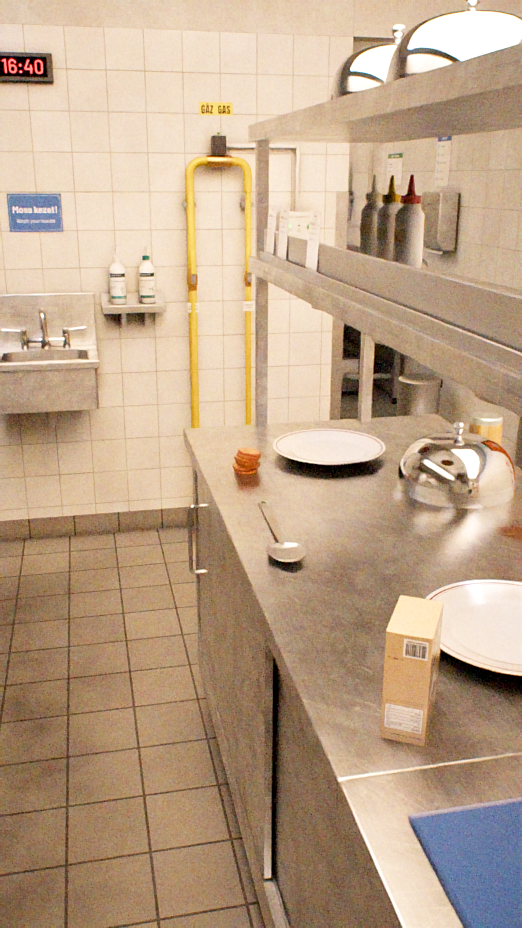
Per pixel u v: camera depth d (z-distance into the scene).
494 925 0.757
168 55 3.248
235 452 2.089
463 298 1.002
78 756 2.353
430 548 1.549
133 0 3.161
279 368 3.756
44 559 3.568
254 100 3.367
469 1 1.281
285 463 2.009
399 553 1.528
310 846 1.344
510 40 1.203
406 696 0.993
